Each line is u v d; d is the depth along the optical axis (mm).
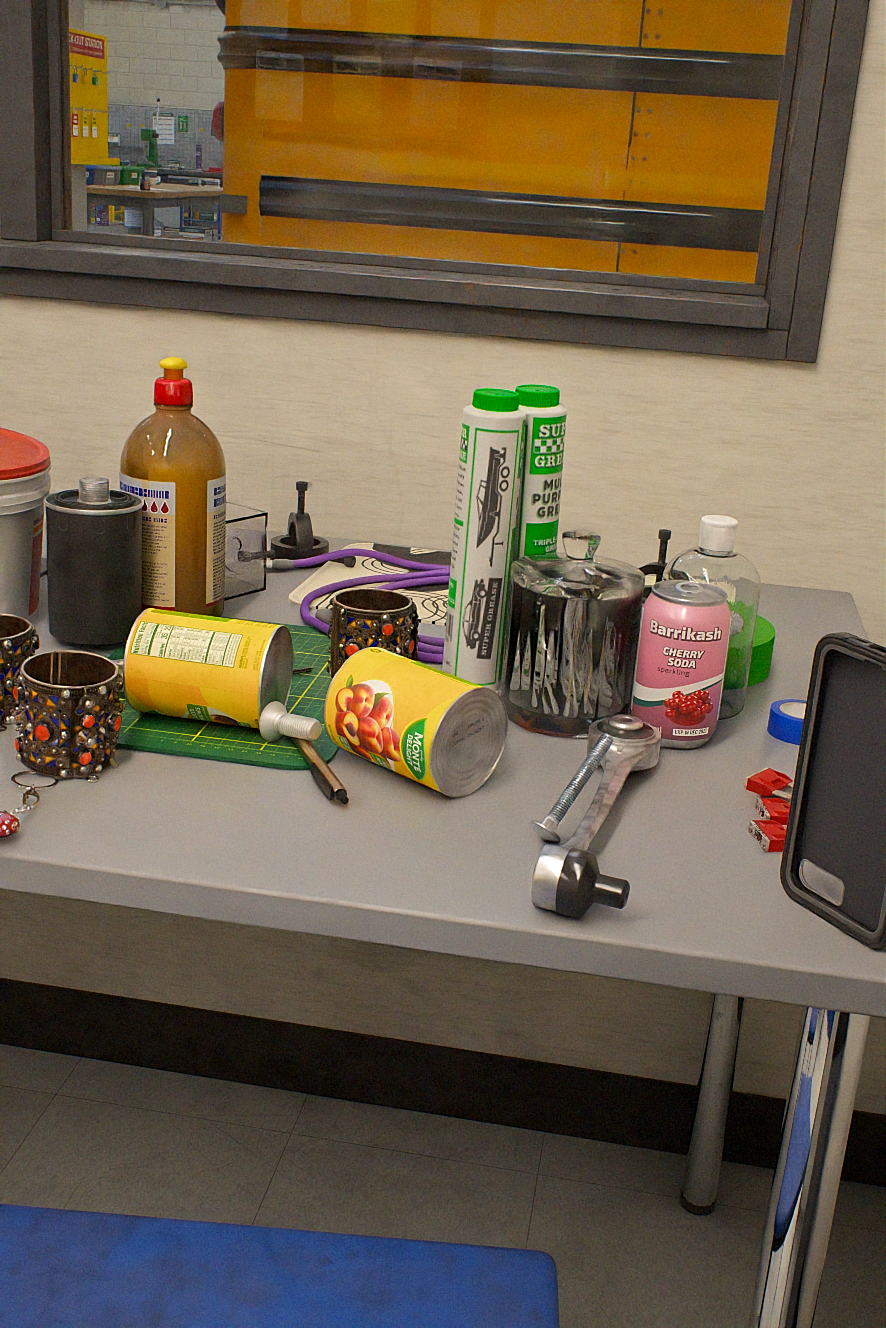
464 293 1482
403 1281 925
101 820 894
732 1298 1559
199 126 13850
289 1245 949
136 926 1819
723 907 839
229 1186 1676
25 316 1594
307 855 867
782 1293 909
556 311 1472
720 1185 1733
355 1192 1680
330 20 3557
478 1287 924
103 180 10201
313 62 3575
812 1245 895
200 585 1236
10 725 1028
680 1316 1530
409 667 973
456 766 949
